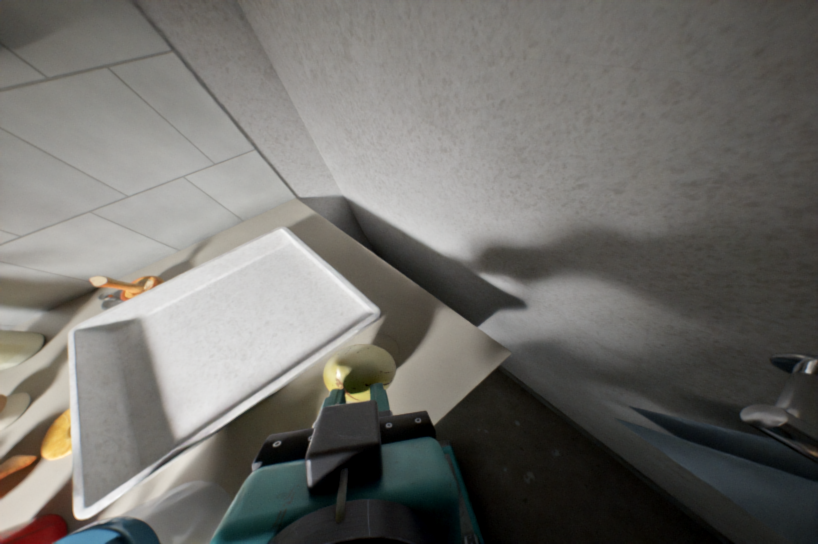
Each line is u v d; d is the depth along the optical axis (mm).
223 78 327
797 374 157
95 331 339
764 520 237
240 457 246
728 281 156
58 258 360
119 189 343
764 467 169
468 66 163
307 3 216
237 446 252
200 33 287
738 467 193
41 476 255
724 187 123
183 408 279
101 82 267
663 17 97
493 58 149
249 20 300
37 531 210
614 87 122
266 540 77
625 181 152
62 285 388
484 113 182
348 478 91
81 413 253
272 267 404
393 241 636
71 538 163
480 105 179
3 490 251
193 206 420
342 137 373
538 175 191
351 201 615
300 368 255
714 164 119
